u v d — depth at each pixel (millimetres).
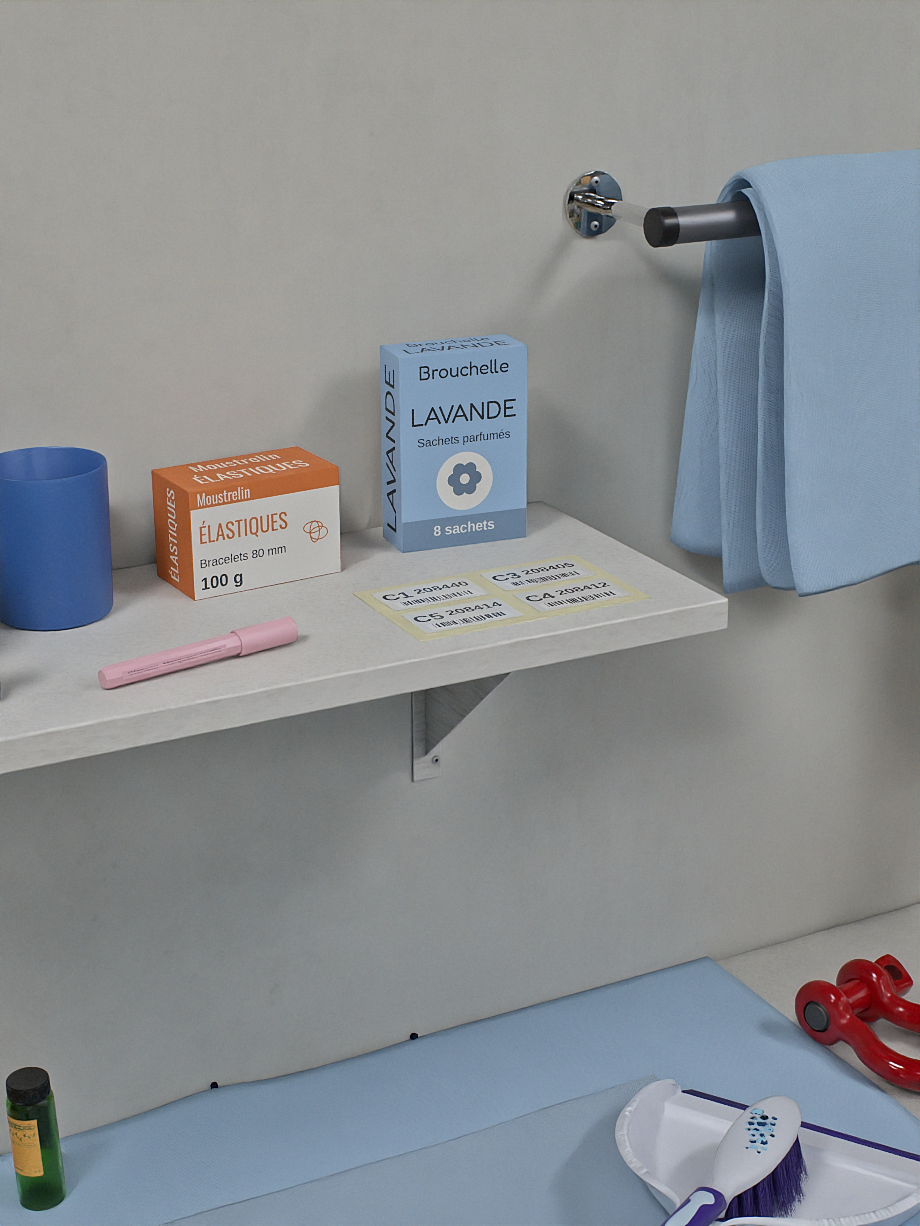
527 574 1413
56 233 1341
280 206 1407
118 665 1226
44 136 1318
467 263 1487
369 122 1418
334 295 1446
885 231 1461
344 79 1400
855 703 1795
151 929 1536
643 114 1516
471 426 1448
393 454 1449
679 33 1509
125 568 1432
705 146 1550
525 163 1484
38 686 1232
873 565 1494
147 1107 1583
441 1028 1693
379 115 1420
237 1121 1572
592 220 1519
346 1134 1559
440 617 1335
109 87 1328
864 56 1591
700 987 1755
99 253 1358
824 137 1597
